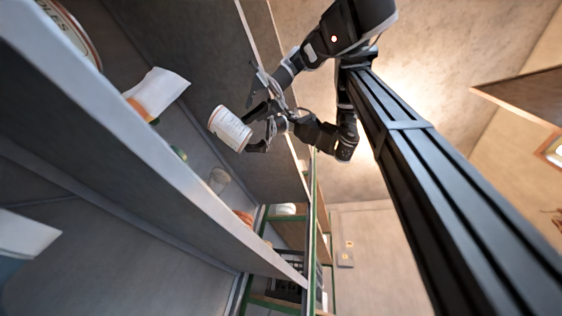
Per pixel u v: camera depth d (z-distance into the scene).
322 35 0.280
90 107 0.106
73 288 0.287
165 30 0.433
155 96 0.234
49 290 0.259
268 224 1.195
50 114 0.159
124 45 0.431
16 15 0.078
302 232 1.207
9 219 0.130
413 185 0.134
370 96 0.259
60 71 0.093
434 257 0.106
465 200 0.105
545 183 1.291
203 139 0.697
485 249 0.086
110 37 0.400
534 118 0.745
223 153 0.780
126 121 0.127
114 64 0.404
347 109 0.530
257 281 0.938
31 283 0.243
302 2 1.402
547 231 1.309
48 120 0.169
